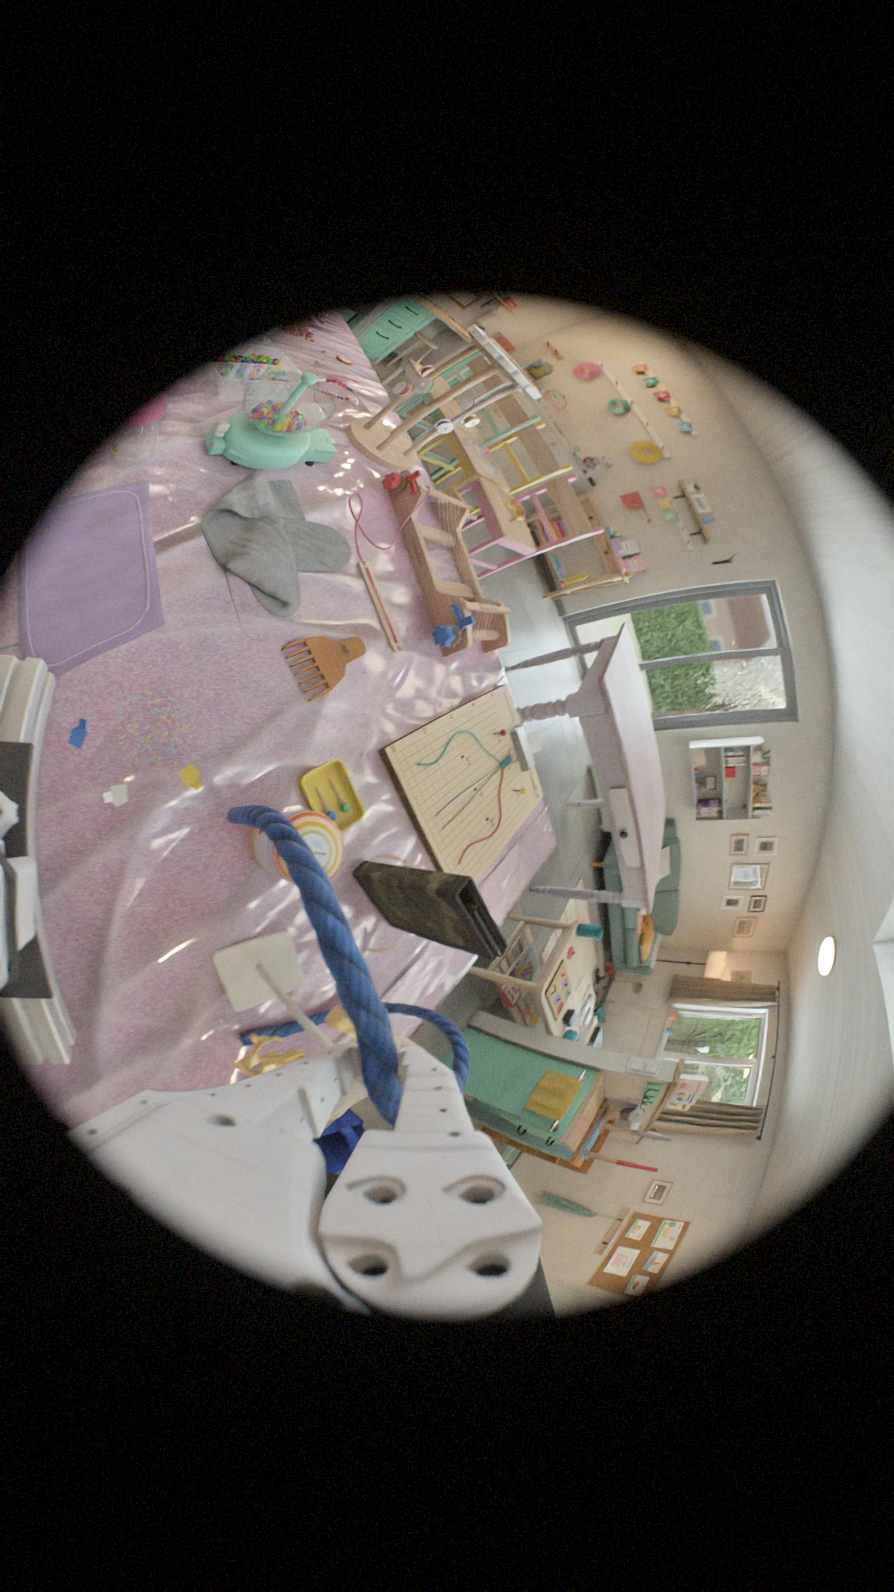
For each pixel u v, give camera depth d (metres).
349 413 0.217
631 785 1.151
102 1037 0.086
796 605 1.406
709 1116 1.525
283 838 0.109
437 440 0.955
